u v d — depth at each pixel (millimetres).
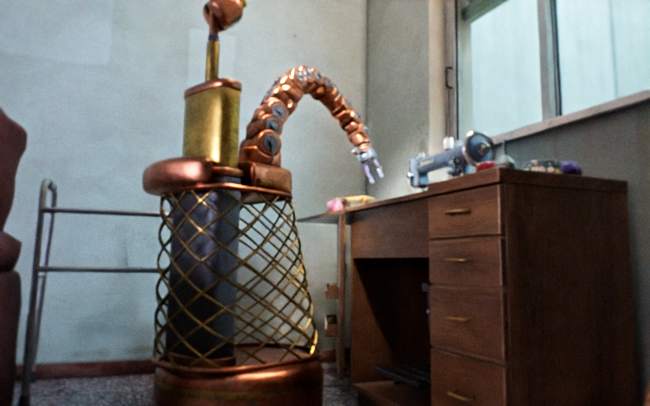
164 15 2713
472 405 1329
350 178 3026
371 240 1915
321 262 2894
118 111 2570
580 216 1391
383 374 1867
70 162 2459
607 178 1446
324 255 2905
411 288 2134
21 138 1742
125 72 2604
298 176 2900
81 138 2490
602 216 1424
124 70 2603
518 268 1289
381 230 1852
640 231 1490
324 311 2867
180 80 2706
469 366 1349
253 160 1877
